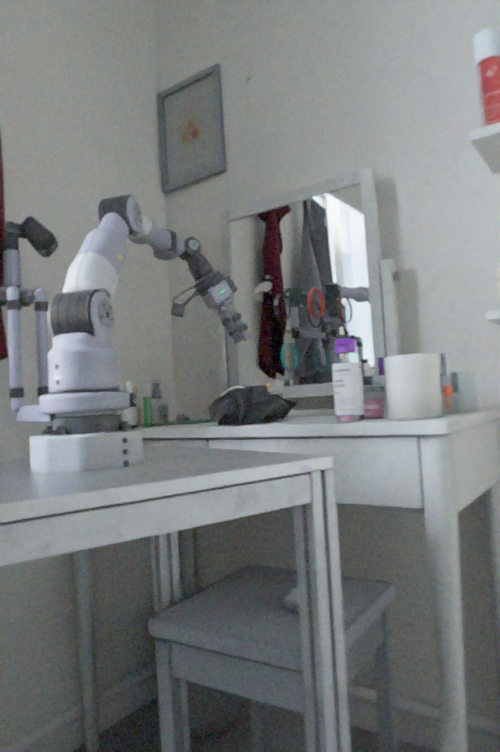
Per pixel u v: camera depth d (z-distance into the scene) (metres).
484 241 1.153
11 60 1.285
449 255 1.195
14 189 1.271
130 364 1.529
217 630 0.867
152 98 1.683
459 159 1.183
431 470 0.792
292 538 1.423
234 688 0.855
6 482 0.618
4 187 1.250
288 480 0.660
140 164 1.619
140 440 0.760
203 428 1.027
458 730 0.768
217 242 1.574
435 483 0.789
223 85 1.565
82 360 0.717
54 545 0.493
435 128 1.213
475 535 1.160
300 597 0.701
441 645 0.783
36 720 1.208
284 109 1.444
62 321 0.731
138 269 1.581
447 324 1.197
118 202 0.876
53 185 1.362
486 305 1.150
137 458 0.744
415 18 1.238
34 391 1.277
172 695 0.922
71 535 0.503
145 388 1.569
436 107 1.211
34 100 1.332
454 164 1.189
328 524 0.692
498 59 0.974
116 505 0.535
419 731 1.206
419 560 1.229
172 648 0.924
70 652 1.296
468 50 1.170
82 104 1.455
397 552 1.259
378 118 1.291
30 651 1.212
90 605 1.272
